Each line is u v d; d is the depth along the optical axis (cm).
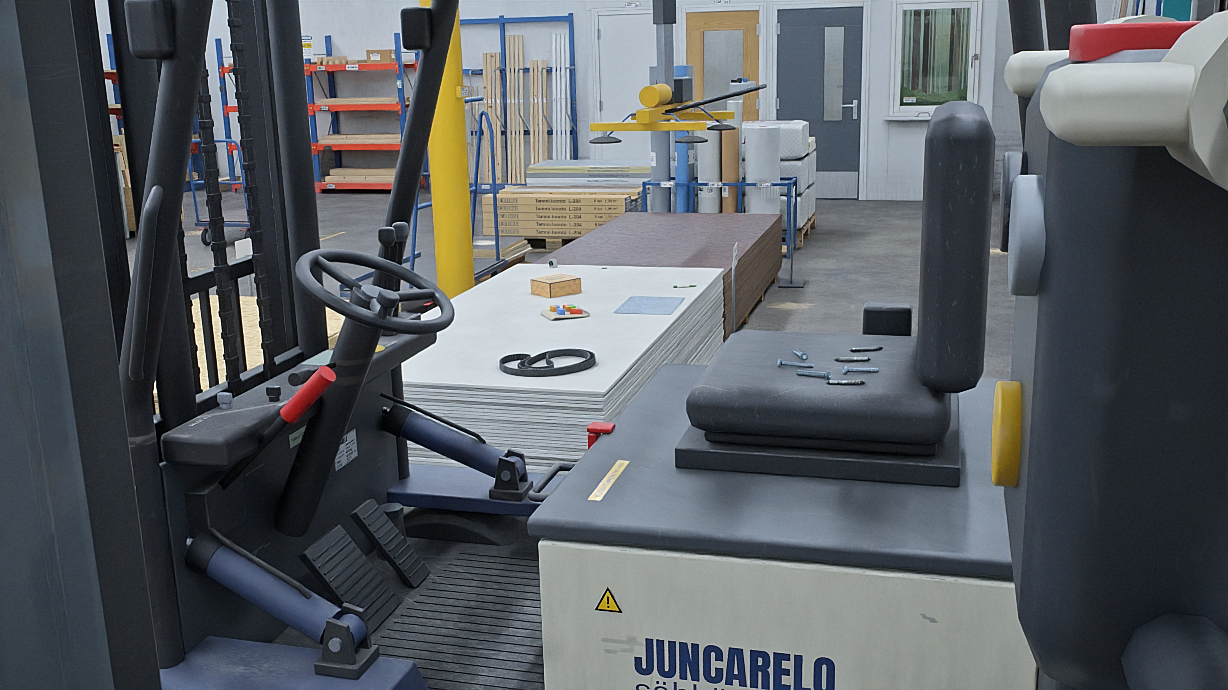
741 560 187.2
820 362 224.0
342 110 1456.7
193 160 1580.1
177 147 194.0
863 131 1279.9
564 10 1415.2
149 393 209.6
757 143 956.4
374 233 1160.8
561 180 1111.3
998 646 179.0
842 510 195.2
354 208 1347.9
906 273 894.1
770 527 189.2
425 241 1104.3
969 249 192.5
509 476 295.7
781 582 186.0
